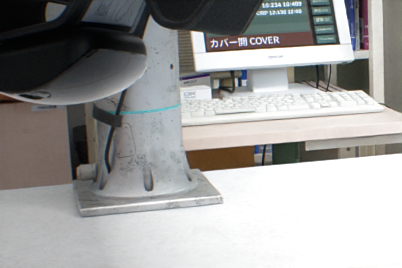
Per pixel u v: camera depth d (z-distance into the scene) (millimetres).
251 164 2504
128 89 1446
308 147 2161
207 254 1237
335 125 2164
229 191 1555
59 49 515
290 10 2525
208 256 1229
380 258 1209
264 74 2550
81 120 3945
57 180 3351
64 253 1247
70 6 508
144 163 1469
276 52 2479
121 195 1461
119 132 1460
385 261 1197
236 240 1294
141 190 1463
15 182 3307
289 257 1220
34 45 523
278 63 2472
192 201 1464
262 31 2489
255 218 1398
